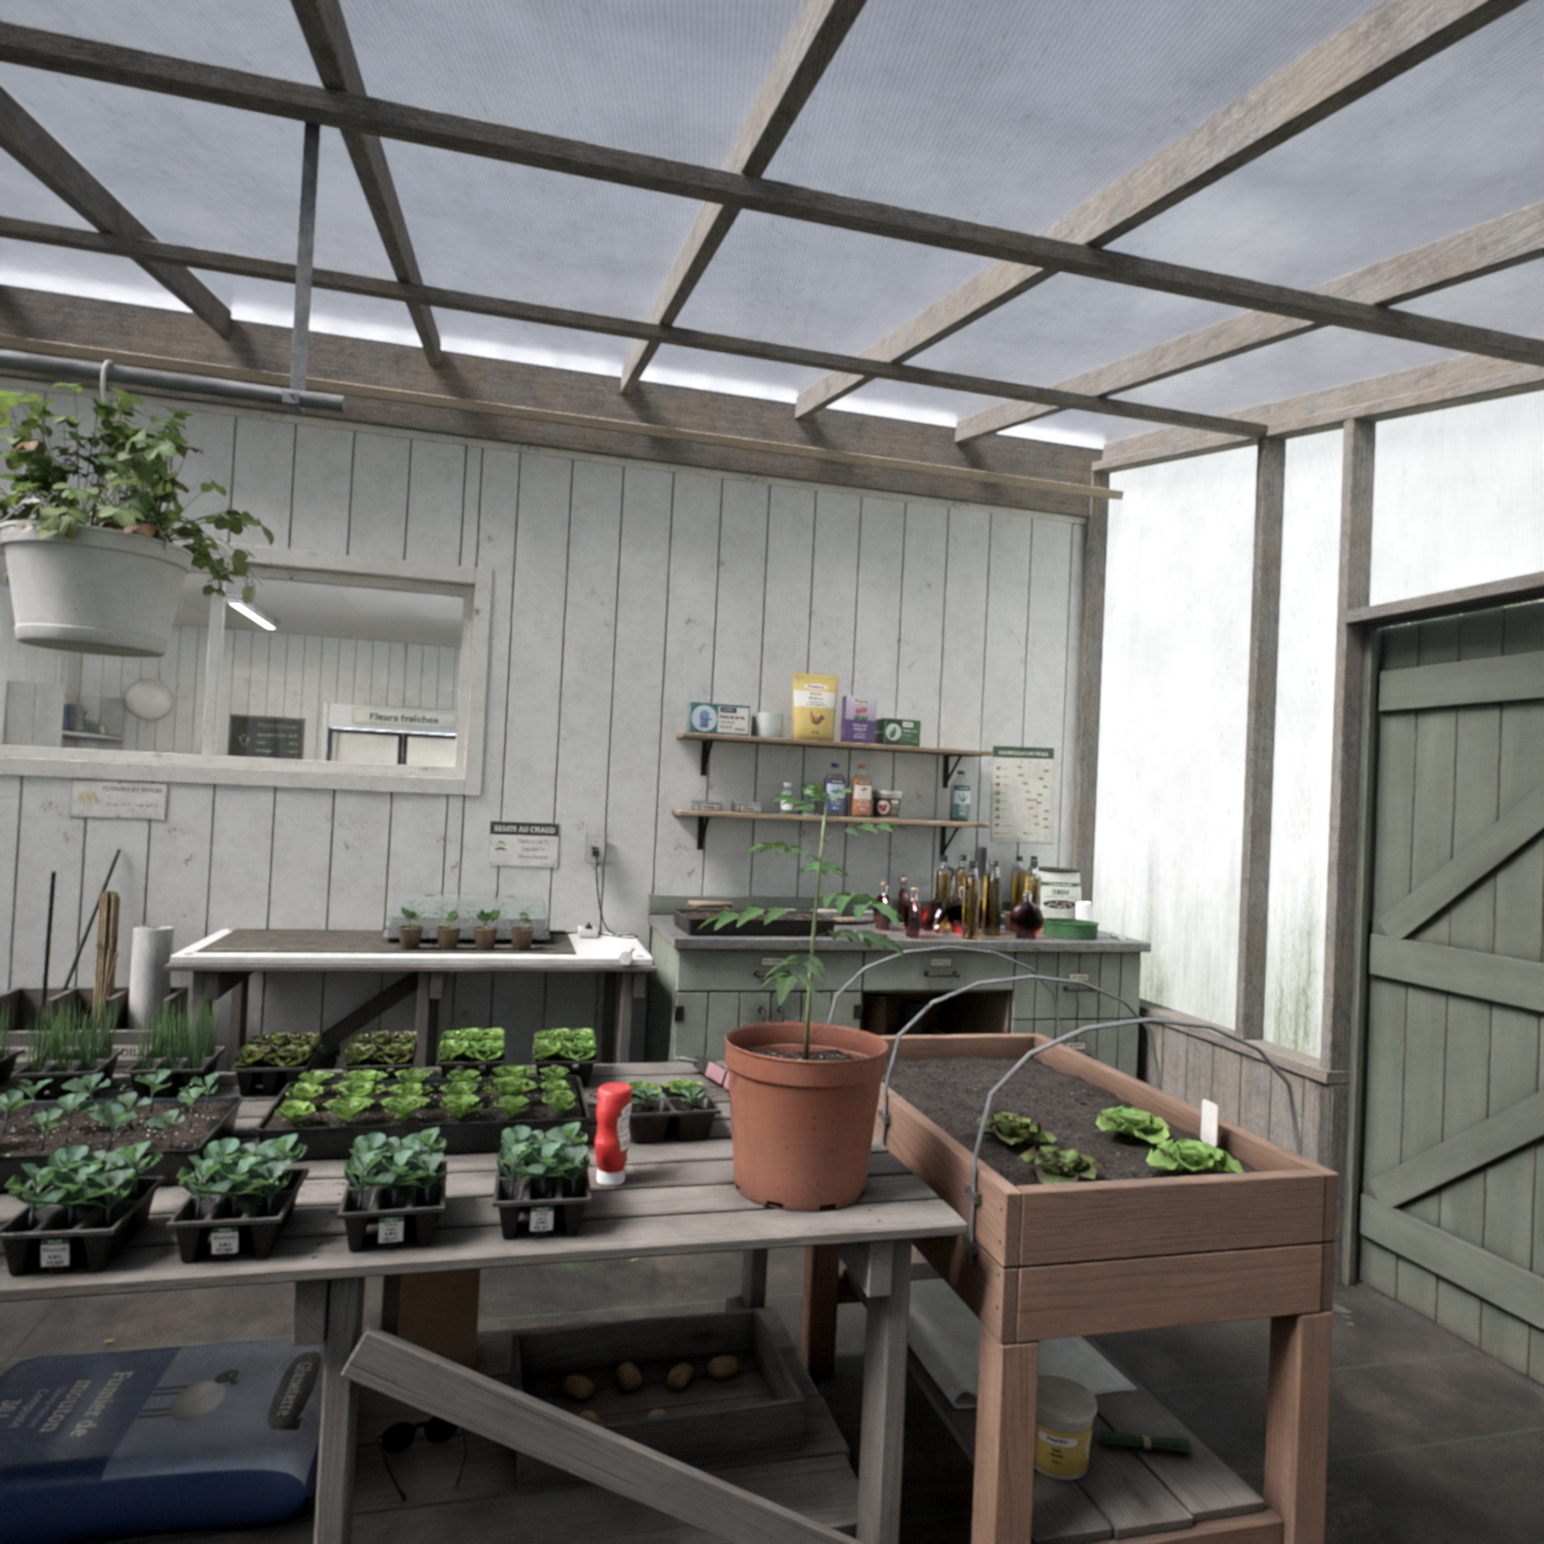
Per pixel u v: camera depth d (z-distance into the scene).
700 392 4.082
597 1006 4.007
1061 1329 1.584
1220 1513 1.702
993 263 2.466
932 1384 2.023
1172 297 2.585
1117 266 2.077
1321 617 3.320
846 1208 1.600
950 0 1.450
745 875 4.158
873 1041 1.747
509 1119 1.799
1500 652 2.744
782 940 3.507
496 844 3.904
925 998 4.328
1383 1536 1.992
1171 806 4.016
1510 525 2.705
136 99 2.016
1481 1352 2.713
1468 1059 2.774
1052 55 1.563
